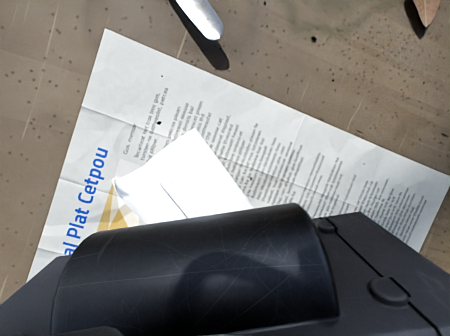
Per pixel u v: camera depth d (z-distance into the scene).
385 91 0.147
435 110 0.154
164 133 0.131
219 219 0.053
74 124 0.125
